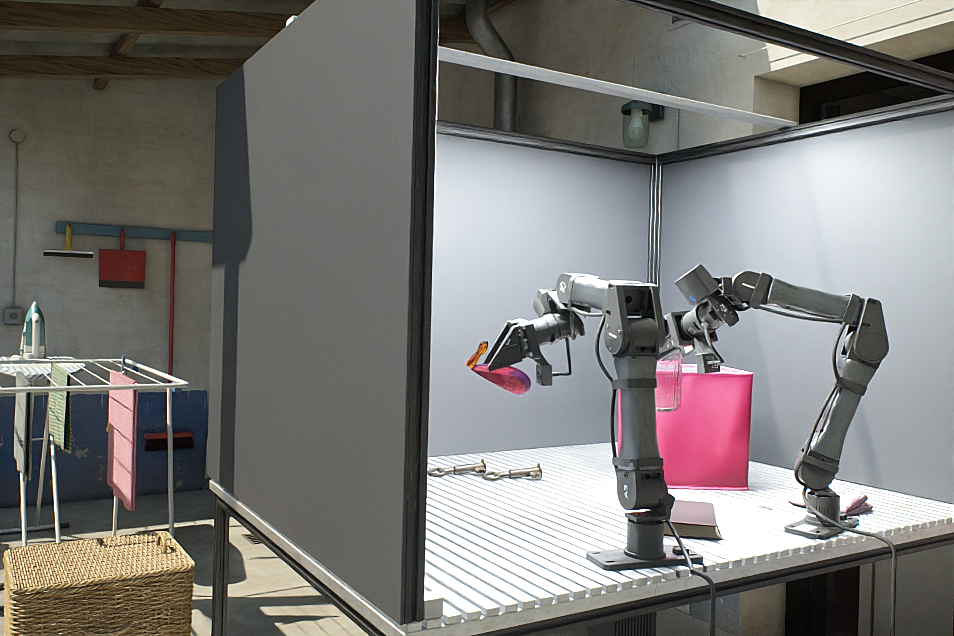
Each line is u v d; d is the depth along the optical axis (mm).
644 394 1391
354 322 1217
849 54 1531
